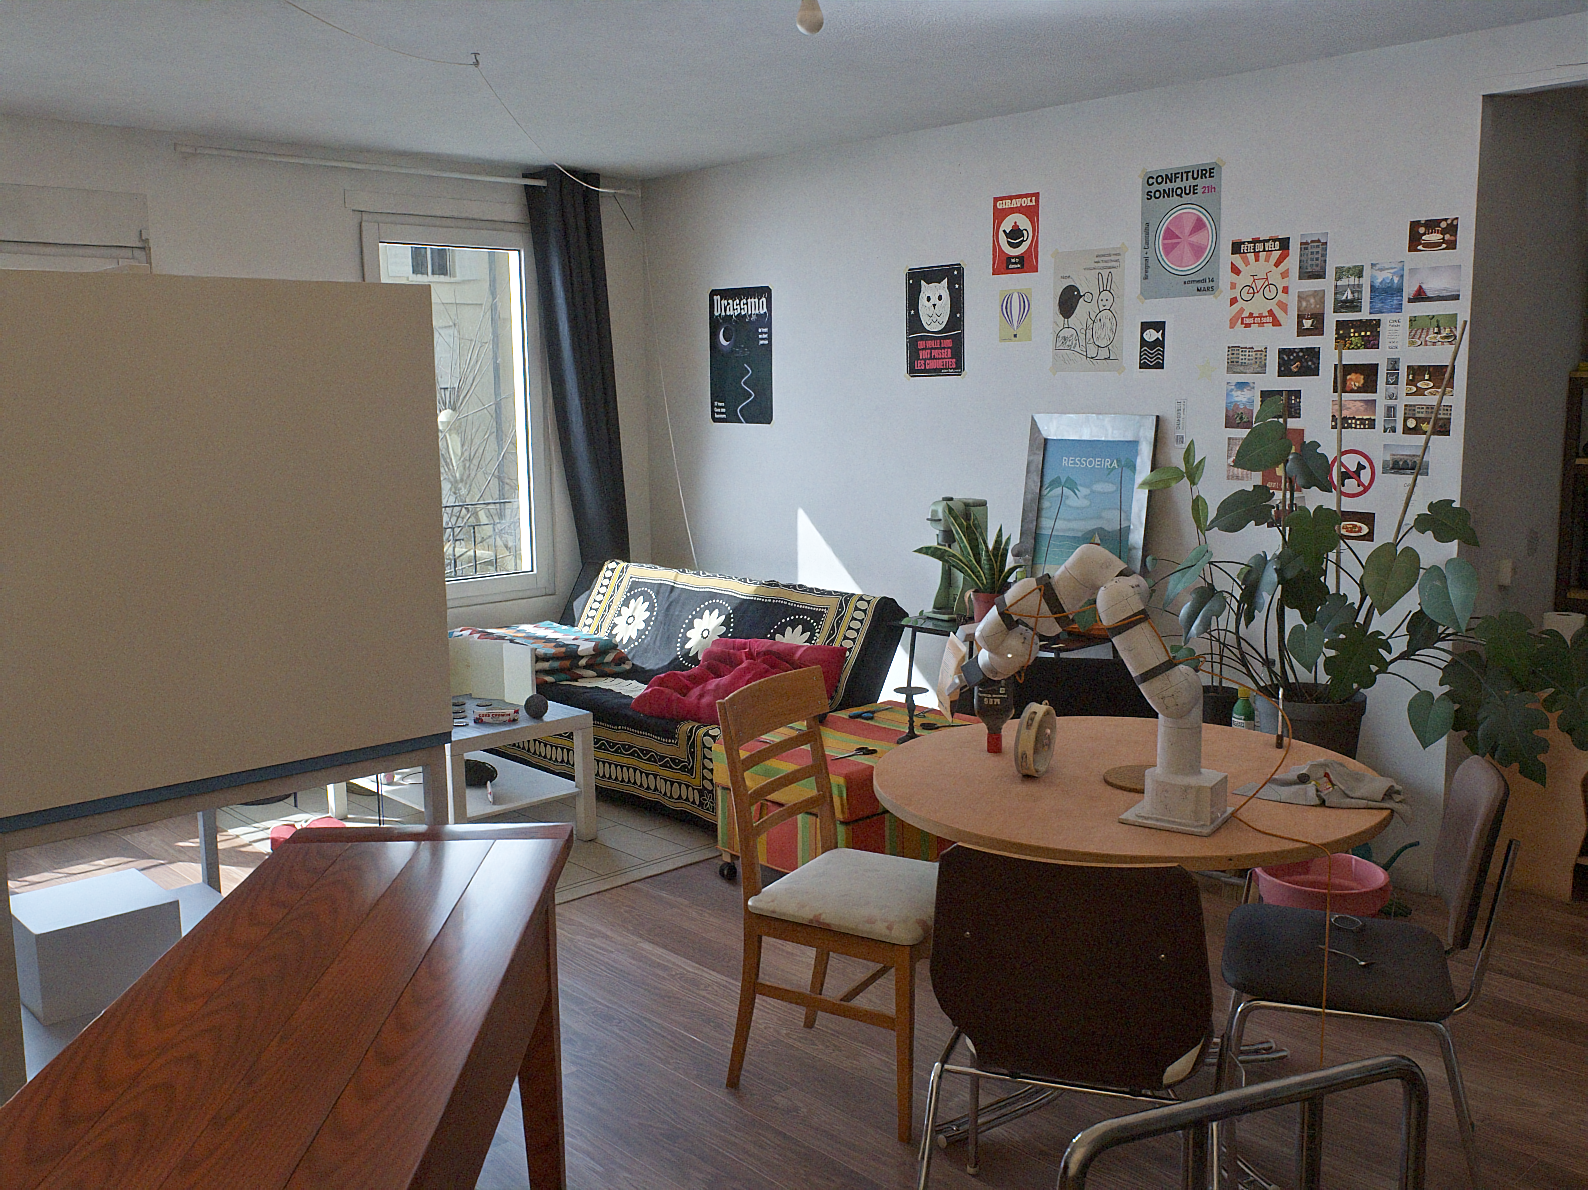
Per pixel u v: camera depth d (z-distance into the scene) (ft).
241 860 15.863
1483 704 11.939
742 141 18.641
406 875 7.698
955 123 17.534
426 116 16.594
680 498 22.280
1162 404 15.923
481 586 20.924
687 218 21.420
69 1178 4.789
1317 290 14.482
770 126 17.564
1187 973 7.199
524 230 20.913
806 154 19.480
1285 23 12.736
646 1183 9.366
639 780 17.021
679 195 21.495
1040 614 9.008
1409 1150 6.197
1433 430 13.799
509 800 15.819
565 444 21.415
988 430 17.737
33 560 7.699
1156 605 16.267
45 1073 5.527
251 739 8.605
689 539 22.231
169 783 8.303
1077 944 7.293
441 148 18.864
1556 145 14.542
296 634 8.728
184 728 8.330
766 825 10.561
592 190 20.921
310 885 7.565
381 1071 5.505
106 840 16.631
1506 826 14.395
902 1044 9.716
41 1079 5.479
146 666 8.151
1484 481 14.132
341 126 17.159
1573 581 16.114
